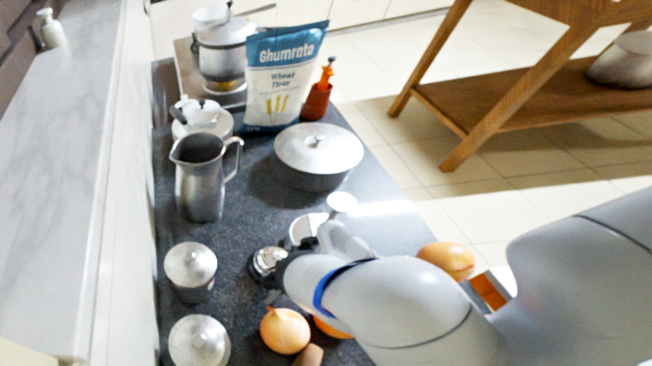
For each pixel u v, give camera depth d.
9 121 0.320
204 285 0.497
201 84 1.040
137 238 0.408
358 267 0.209
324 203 0.627
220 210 0.664
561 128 1.538
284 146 0.661
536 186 1.378
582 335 0.124
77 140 0.264
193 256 0.481
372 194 0.614
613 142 1.421
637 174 1.299
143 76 0.849
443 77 1.995
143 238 0.470
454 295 0.152
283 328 0.429
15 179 0.249
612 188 1.288
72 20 0.507
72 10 0.550
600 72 1.360
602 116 1.276
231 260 0.596
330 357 0.454
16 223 0.215
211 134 0.568
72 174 0.235
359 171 0.657
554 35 2.006
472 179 1.478
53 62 0.400
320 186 0.631
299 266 0.322
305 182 0.634
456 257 0.434
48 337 0.155
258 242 0.607
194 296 0.528
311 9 2.452
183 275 0.492
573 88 1.399
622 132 1.442
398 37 2.419
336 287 0.205
